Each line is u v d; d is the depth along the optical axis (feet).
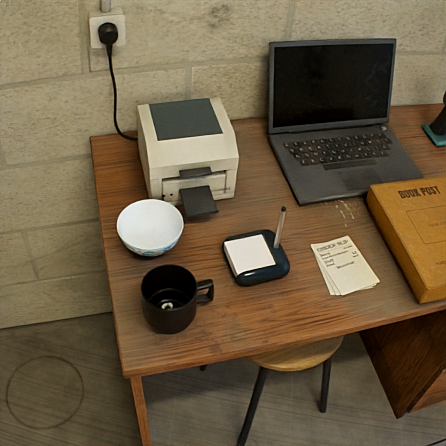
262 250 3.233
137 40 3.587
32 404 5.014
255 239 3.287
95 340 5.578
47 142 4.000
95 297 5.565
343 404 5.285
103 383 5.254
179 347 2.874
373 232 3.545
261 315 3.051
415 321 4.659
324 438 5.026
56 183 4.322
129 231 3.292
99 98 3.850
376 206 3.508
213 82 4.020
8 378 5.171
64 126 3.940
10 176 4.133
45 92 3.681
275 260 3.174
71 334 5.598
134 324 2.948
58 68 3.570
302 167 3.846
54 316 5.625
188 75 3.919
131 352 2.829
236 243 3.255
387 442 5.017
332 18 3.845
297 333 2.986
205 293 3.125
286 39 3.899
